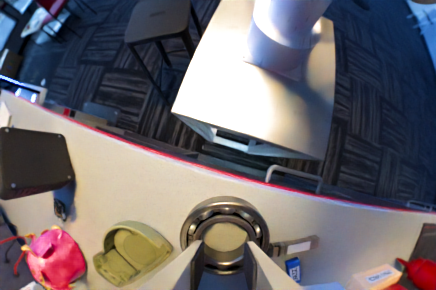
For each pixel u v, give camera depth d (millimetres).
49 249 89
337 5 1118
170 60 1094
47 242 94
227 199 118
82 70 1131
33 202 136
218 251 123
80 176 136
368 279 95
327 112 238
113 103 1084
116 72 1106
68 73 1141
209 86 246
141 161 135
